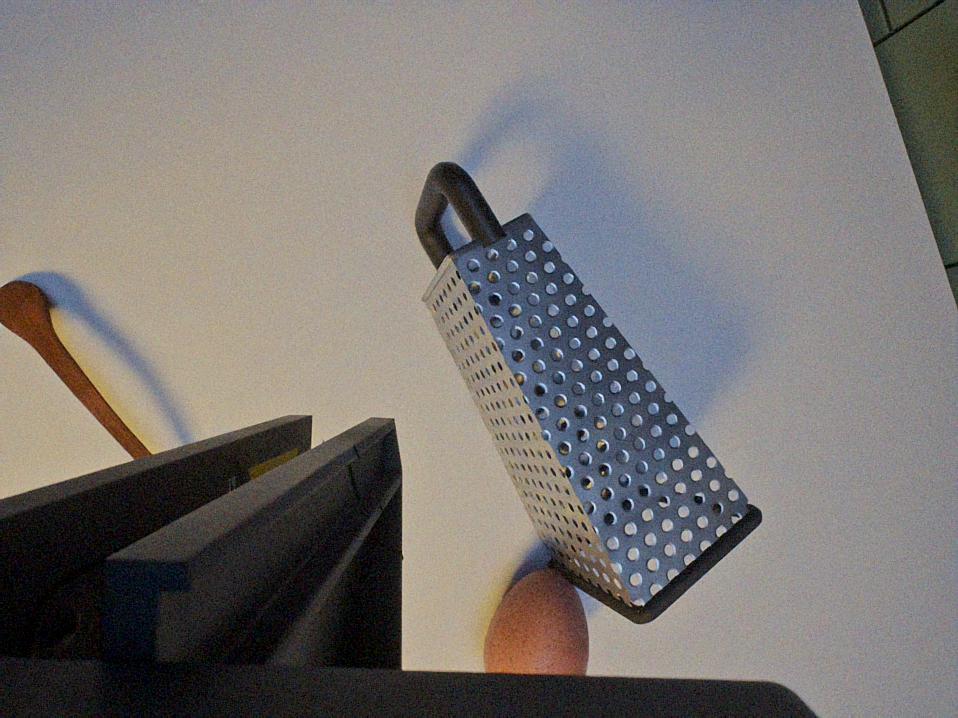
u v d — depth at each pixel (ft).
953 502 1.485
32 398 0.878
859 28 1.548
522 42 1.213
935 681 1.405
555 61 1.234
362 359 1.042
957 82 1.679
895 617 1.385
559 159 1.213
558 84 1.231
